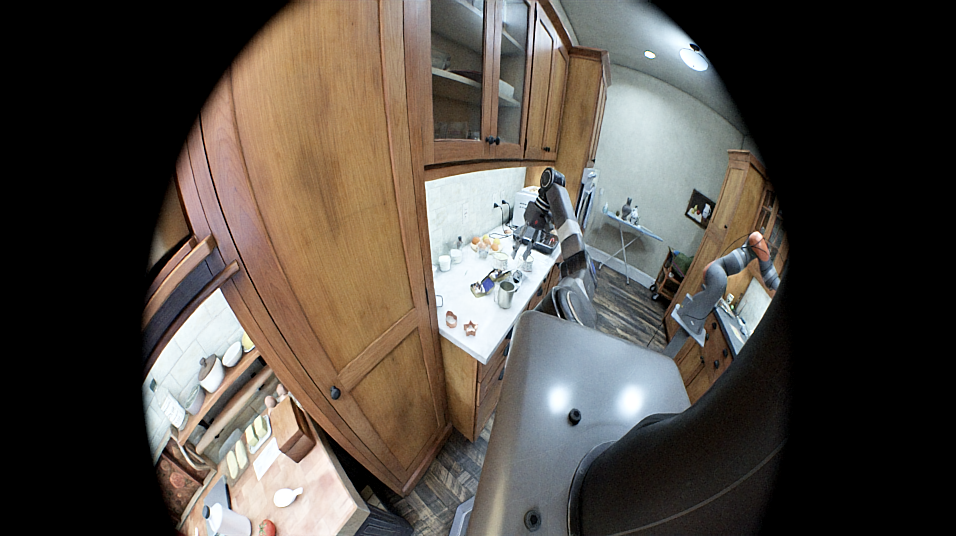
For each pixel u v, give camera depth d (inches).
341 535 16.29
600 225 128.16
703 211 72.63
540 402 4.72
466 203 47.90
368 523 22.62
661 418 2.35
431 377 38.00
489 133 27.59
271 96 5.81
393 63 10.95
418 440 43.76
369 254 18.38
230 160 5.48
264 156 7.51
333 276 15.96
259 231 9.15
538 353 5.70
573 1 30.71
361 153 13.43
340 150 11.91
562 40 30.64
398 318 25.36
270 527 13.12
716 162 51.73
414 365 32.29
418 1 9.30
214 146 4.05
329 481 18.42
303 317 14.48
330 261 15.20
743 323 40.72
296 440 18.04
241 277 8.99
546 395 4.84
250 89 4.31
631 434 2.58
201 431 13.28
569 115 48.85
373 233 17.83
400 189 17.97
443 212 42.77
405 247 21.68
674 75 39.05
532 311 6.98
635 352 5.82
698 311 37.55
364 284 19.20
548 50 28.88
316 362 16.94
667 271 103.82
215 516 8.55
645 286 124.46
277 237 10.63
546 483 3.60
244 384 19.15
